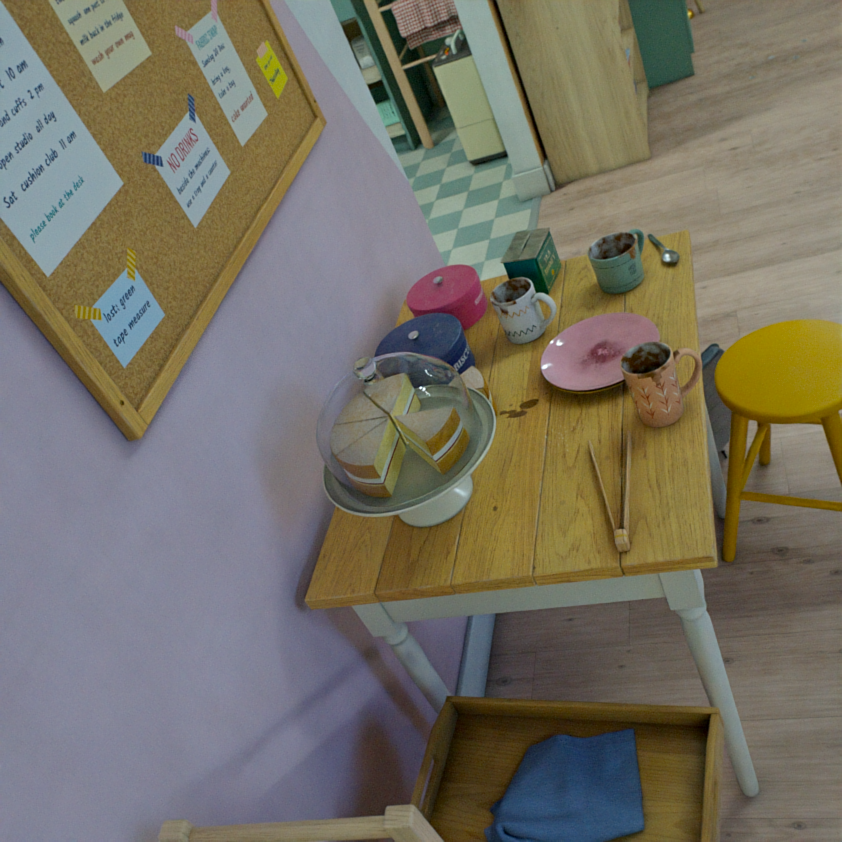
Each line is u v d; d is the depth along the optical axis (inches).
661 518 46.52
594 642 77.59
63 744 35.85
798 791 62.08
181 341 46.22
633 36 147.18
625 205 131.68
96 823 36.73
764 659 70.31
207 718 44.26
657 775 48.07
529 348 62.50
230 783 45.05
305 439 57.81
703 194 125.47
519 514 50.77
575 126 138.01
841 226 107.72
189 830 37.74
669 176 132.99
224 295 50.54
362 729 58.32
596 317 60.38
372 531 54.60
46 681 35.60
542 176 141.90
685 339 56.58
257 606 49.78
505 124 137.70
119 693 39.11
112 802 37.70
